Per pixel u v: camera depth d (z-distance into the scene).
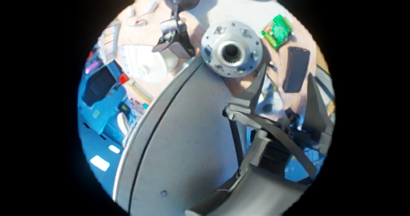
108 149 1.471
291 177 1.443
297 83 0.111
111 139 2.532
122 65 0.222
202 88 0.124
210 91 0.141
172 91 0.082
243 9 0.052
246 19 0.070
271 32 0.063
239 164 0.093
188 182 0.063
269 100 0.155
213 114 0.132
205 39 0.103
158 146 0.055
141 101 0.388
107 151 1.291
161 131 0.062
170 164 0.058
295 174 1.359
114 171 0.811
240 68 0.134
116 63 0.511
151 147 0.050
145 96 0.380
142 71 0.131
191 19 0.093
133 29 0.088
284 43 0.072
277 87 0.169
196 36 0.130
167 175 0.051
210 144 0.109
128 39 0.114
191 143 0.084
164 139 0.062
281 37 0.060
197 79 0.119
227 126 0.164
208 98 0.131
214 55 0.126
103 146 1.254
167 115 0.070
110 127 2.669
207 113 0.120
